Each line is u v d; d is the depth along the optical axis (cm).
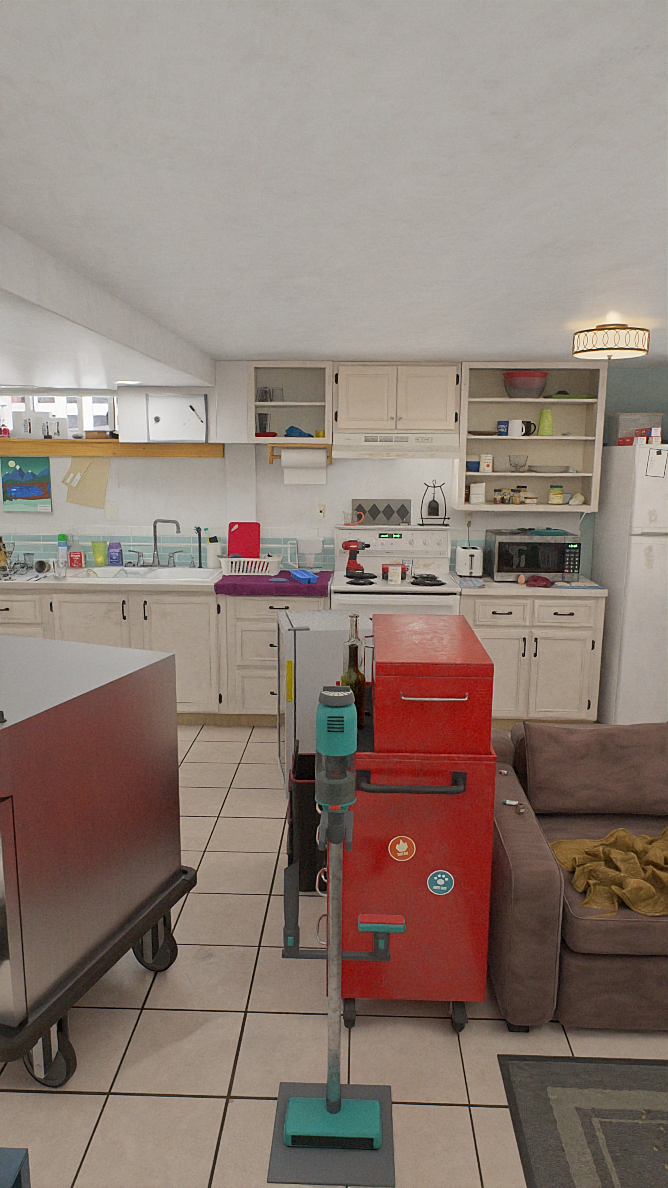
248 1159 187.3
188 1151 189.4
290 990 246.0
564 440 496.9
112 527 515.8
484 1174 184.0
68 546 519.2
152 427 471.0
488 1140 193.1
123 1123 197.1
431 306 289.4
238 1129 195.6
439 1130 195.8
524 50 105.9
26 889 191.5
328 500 509.1
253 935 273.8
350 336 365.2
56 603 464.1
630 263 222.5
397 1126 196.8
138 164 148.9
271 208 174.9
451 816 213.1
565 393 466.9
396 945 220.6
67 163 148.8
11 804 184.6
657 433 429.4
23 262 201.1
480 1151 190.0
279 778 405.7
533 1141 192.1
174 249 211.1
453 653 217.1
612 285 251.4
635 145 137.9
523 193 163.6
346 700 168.4
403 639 232.9
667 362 457.6
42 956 198.9
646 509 431.2
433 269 231.4
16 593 465.8
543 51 106.1
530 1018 222.4
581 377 489.7
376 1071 214.2
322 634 365.8
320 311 301.4
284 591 455.1
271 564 486.4
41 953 198.4
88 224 188.6
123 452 505.8
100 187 162.1
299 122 129.4
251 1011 236.8
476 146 138.9
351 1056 219.4
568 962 221.8
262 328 343.9
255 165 148.9
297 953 198.6
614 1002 222.9
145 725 235.5
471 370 491.0
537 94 118.7
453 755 210.0
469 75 112.9
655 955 222.3
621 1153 189.3
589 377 487.5
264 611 461.7
